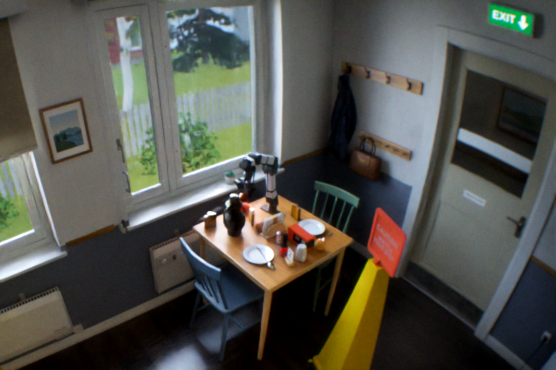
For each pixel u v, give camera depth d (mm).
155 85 2324
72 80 1918
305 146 3048
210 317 2944
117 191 2414
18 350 2540
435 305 2619
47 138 2000
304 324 2742
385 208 2849
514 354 1927
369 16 2193
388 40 2158
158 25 2109
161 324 2952
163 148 2596
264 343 2662
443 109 2038
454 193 2232
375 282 1679
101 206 2413
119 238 2606
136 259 2772
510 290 1891
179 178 2790
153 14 2056
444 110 2034
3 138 1862
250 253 2336
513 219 1809
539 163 1494
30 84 1822
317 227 2466
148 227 2678
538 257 1627
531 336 1765
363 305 1771
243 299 2428
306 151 3085
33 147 1963
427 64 1965
